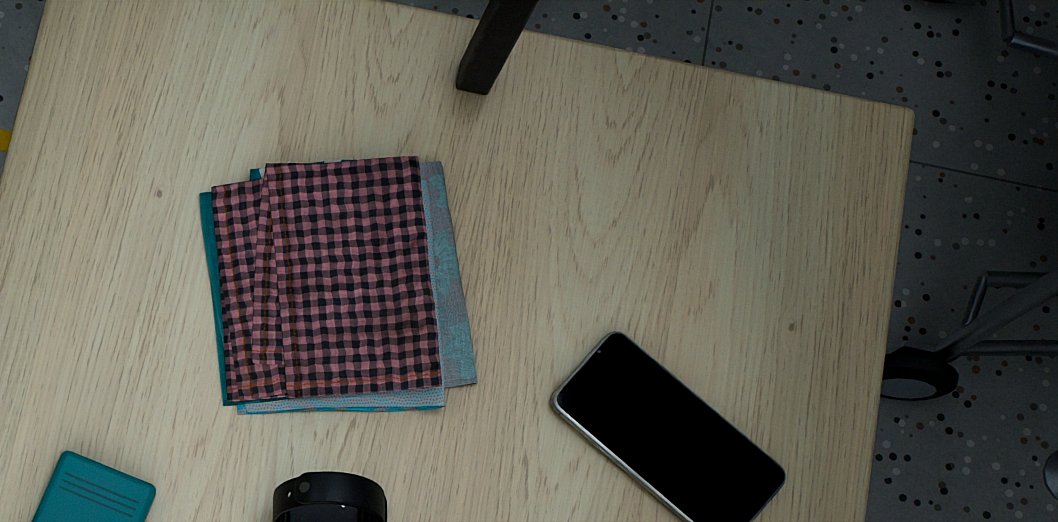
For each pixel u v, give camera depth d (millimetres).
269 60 1058
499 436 1002
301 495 920
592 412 995
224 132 1046
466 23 1064
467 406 1006
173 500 993
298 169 1009
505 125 1048
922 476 1970
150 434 1002
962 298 2020
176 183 1038
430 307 993
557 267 1026
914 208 2046
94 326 1017
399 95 1052
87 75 1055
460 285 1015
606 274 1026
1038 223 2042
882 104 1052
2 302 1020
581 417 994
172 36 1061
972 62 2091
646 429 993
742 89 1054
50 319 1018
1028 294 1676
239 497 993
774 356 1014
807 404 1007
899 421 1985
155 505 992
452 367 1007
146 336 1016
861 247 1030
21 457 998
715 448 991
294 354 997
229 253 1021
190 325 1017
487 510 992
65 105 1050
